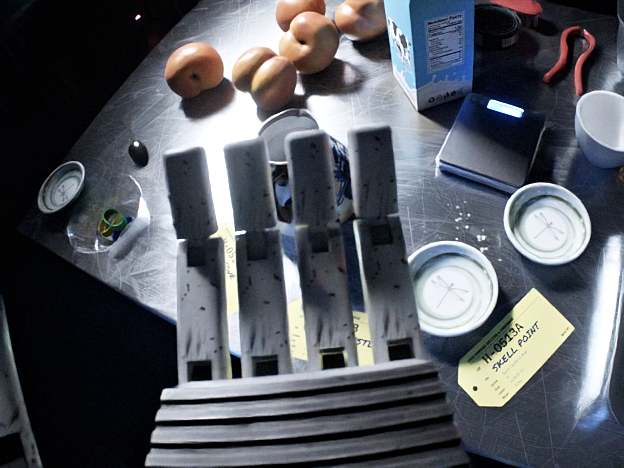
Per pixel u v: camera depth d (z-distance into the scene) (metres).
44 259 1.808
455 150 0.473
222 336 0.131
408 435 0.089
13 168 2.261
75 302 1.641
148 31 2.632
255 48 0.545
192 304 0.133
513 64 0.547
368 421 0.094
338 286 0.133
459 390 0.365
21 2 1.760
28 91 2.537
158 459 0.088
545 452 0.314
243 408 0.101
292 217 0.441
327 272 0.135
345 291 0.133
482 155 0.461
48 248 0.574
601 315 0.360
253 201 0.137
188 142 0.607
